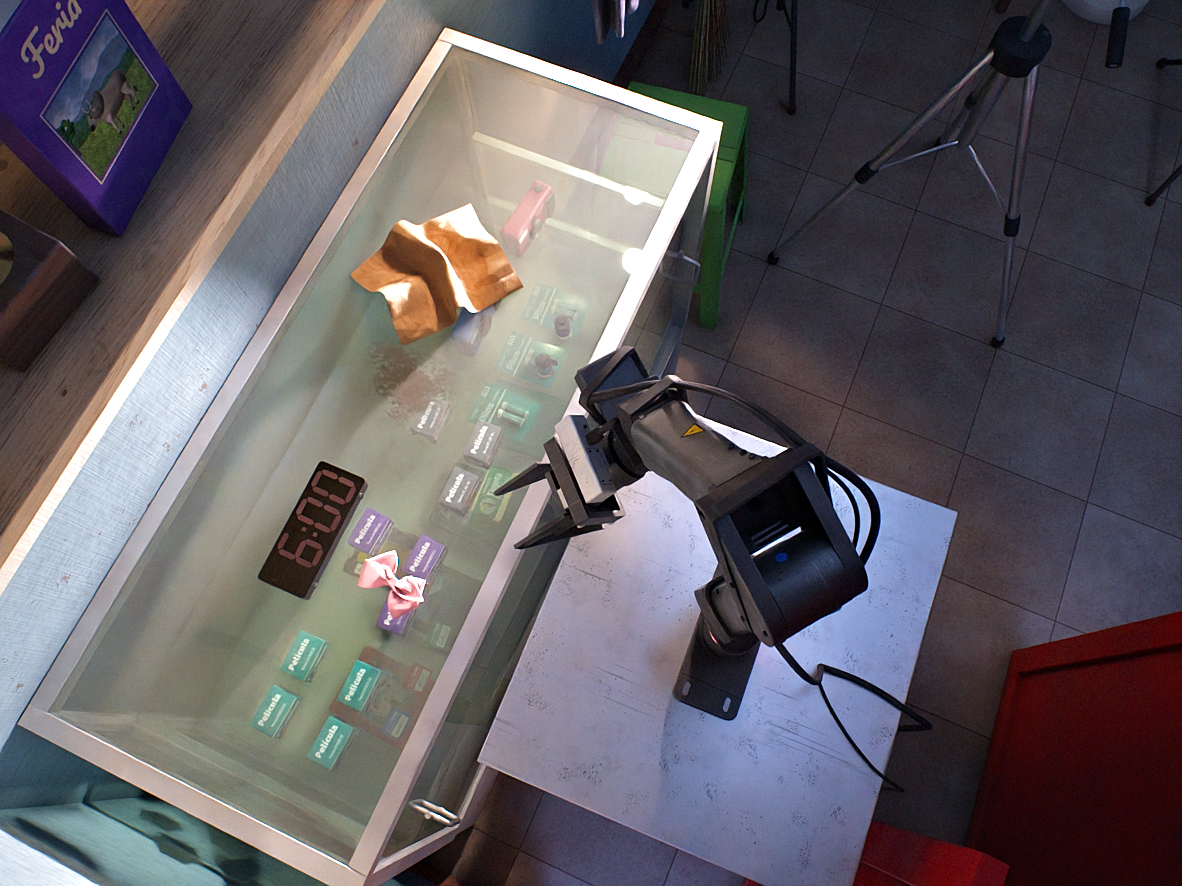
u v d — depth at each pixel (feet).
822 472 2.158
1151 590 6.576
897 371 7.167
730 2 8.418
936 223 7.612
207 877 3.827
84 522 3.295
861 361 7.198
